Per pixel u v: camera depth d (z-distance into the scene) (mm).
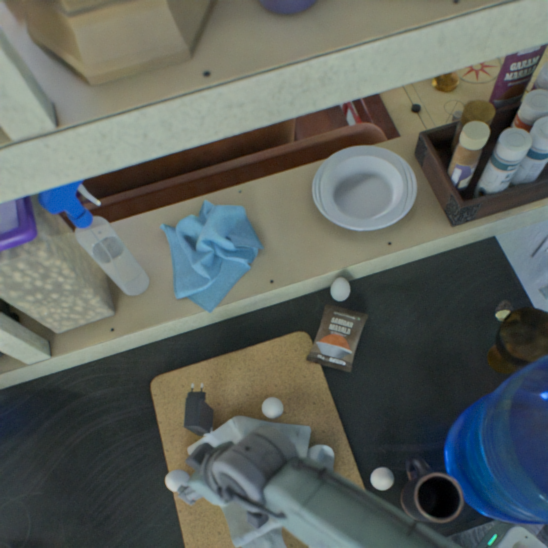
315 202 723
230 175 882
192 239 738
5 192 401
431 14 378
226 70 371
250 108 399
